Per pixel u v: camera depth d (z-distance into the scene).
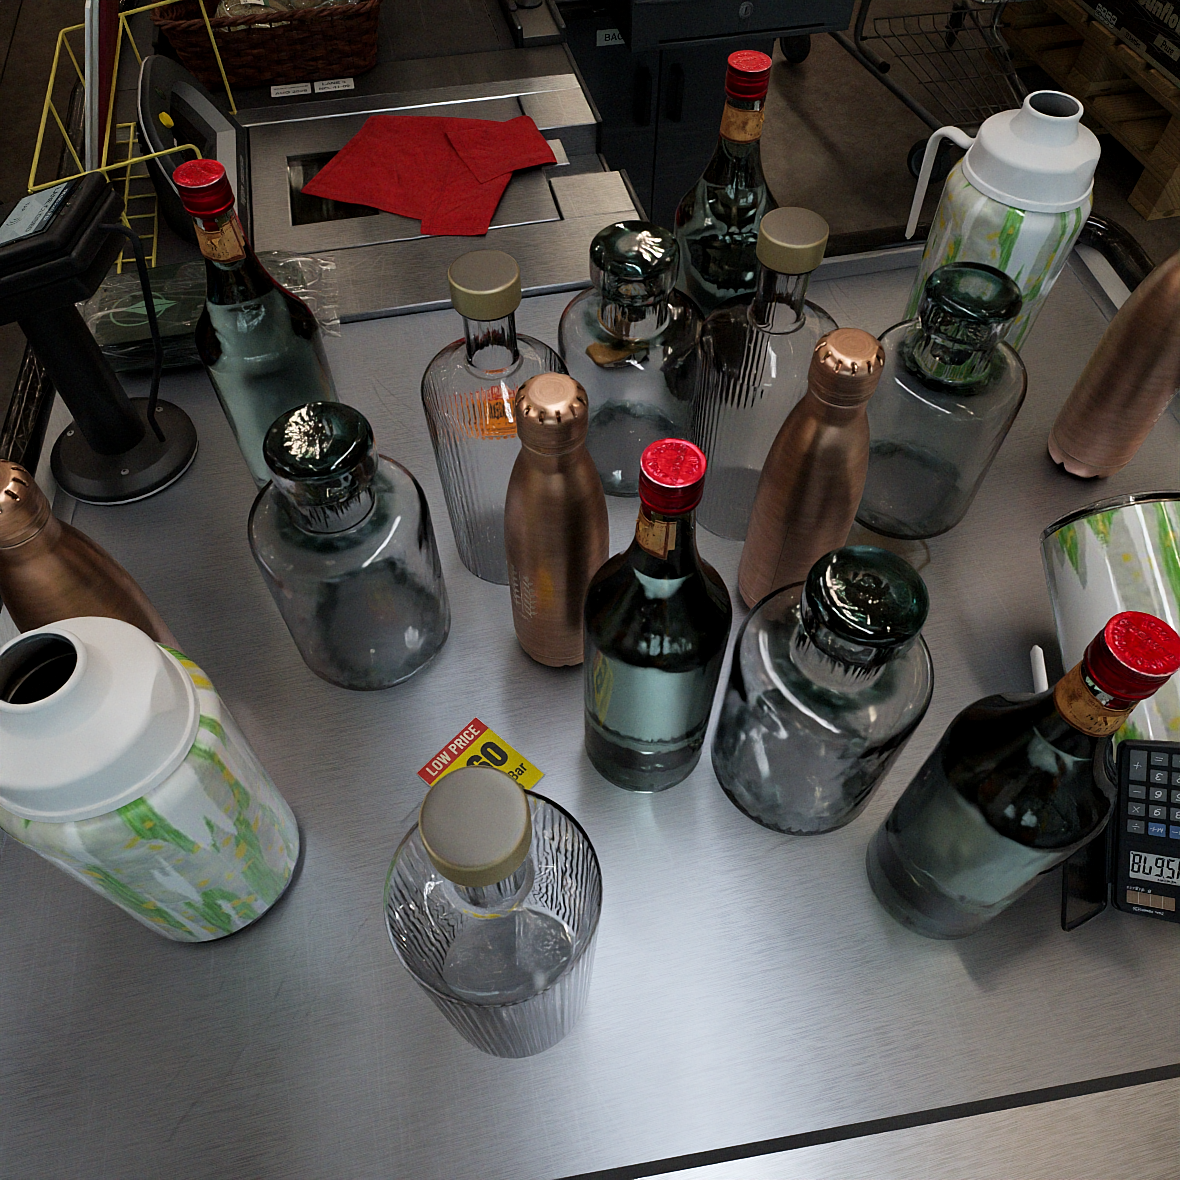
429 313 0.957
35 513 0.492
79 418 0.774
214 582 0.758
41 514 0.497
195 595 0.751
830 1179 0.533
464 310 0.565
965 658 0.720
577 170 1.166
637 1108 0.542
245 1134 0.533
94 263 0.658
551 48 1.269
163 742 0.442
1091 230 1.004
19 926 0.599
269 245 1.007
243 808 0.520
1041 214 0.728
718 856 0.629
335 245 1.008
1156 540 0.602
